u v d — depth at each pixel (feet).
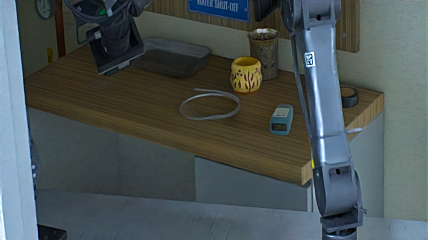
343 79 7.910
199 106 7.637
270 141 7.090
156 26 8.825
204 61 8.249
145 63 8.214
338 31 7.755
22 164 4.122
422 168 7.723
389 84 7.696
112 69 6.980
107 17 6.608
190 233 6.536
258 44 7.852
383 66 7.685
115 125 7.603
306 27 5.955
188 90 7.894
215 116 7.418
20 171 4.118
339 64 7.895
